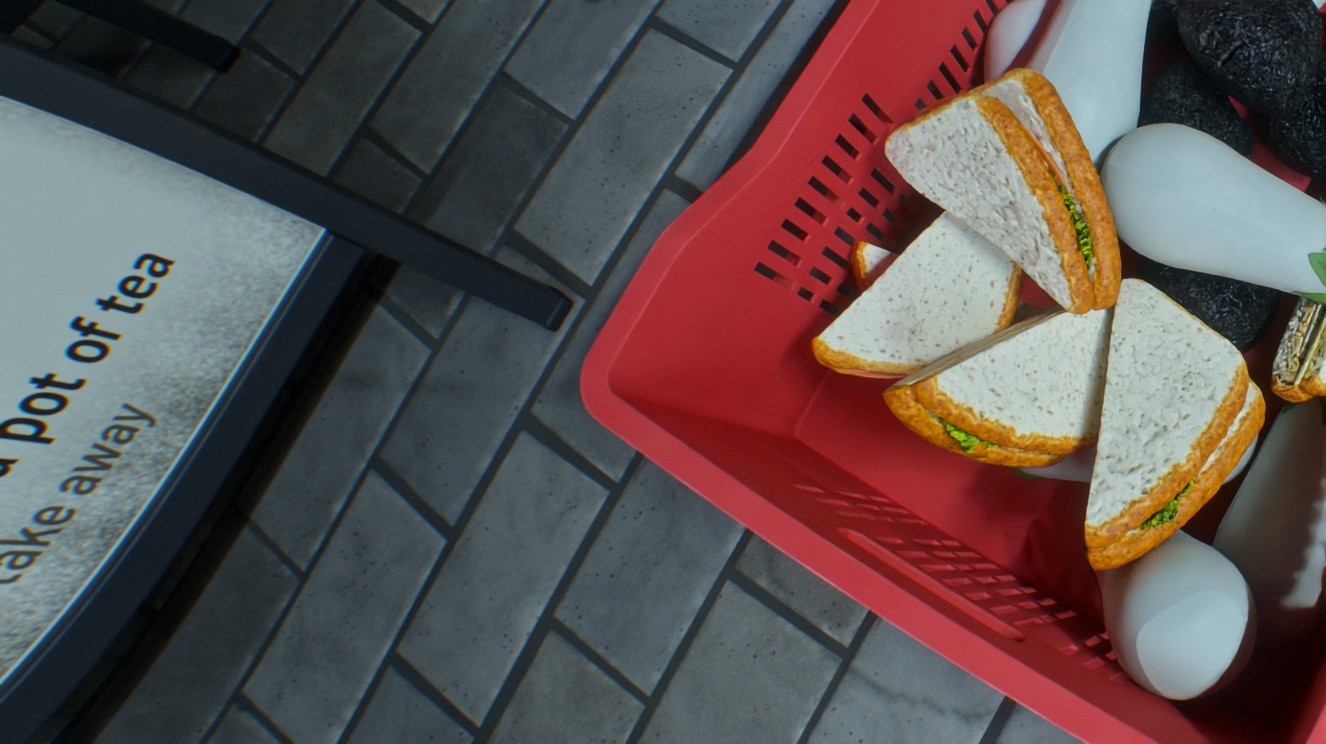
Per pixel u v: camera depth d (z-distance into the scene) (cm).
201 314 47.3
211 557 64.4
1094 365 54.2
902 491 62.7
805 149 53.0
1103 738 39.8
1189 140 53.8
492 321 68.9
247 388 49.8
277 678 61.5
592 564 63.6
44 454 43.3
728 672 61.2
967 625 42.0
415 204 72.5
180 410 47.6
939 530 61.3
